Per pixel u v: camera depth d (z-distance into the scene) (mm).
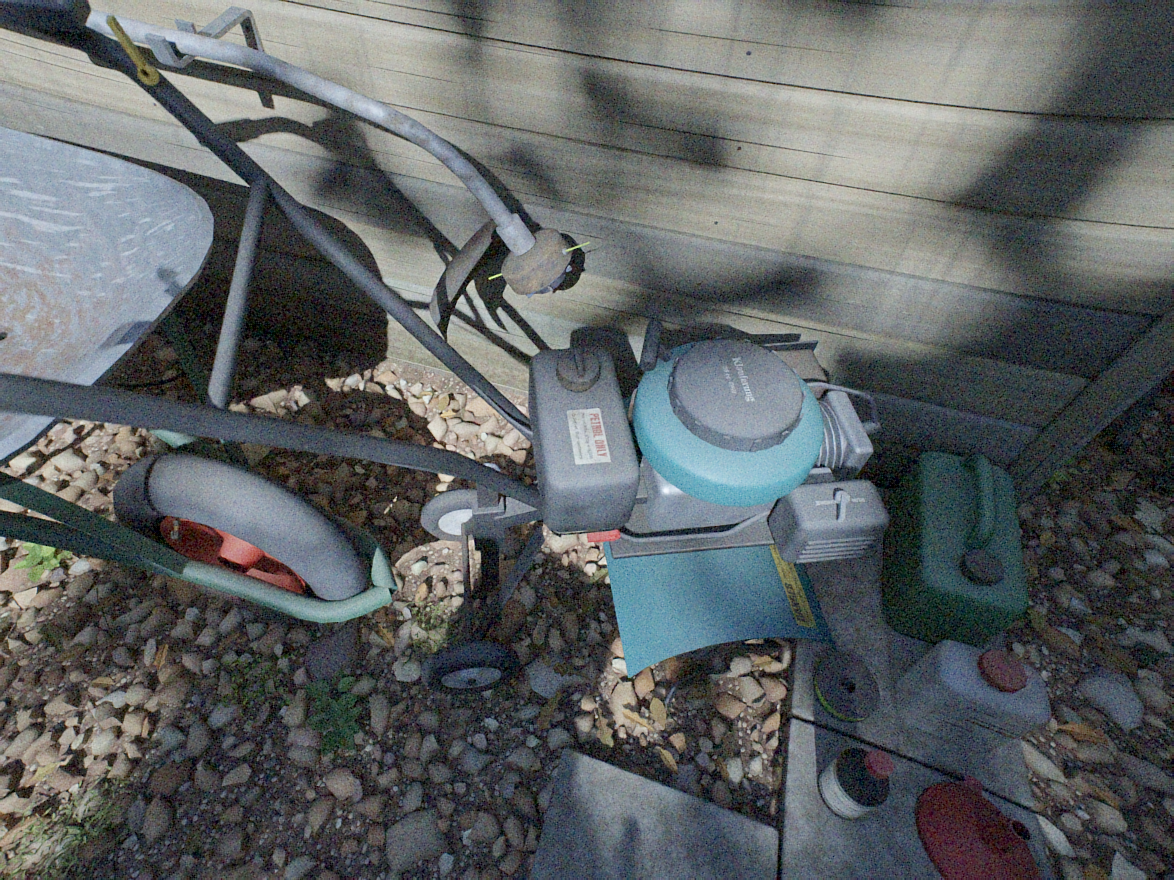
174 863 1059
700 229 1076
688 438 847
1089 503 1383
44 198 1038
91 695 1195
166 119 1253
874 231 995
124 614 1251
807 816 1038
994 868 981
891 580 1199
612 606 1276
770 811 1087
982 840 983
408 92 1058
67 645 1232
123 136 1316
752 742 1145
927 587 1077
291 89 1128
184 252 904
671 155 1000
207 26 1000
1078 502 1394
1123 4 757
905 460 1311
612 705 1170
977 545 1082
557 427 845
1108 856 1081
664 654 961
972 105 845
